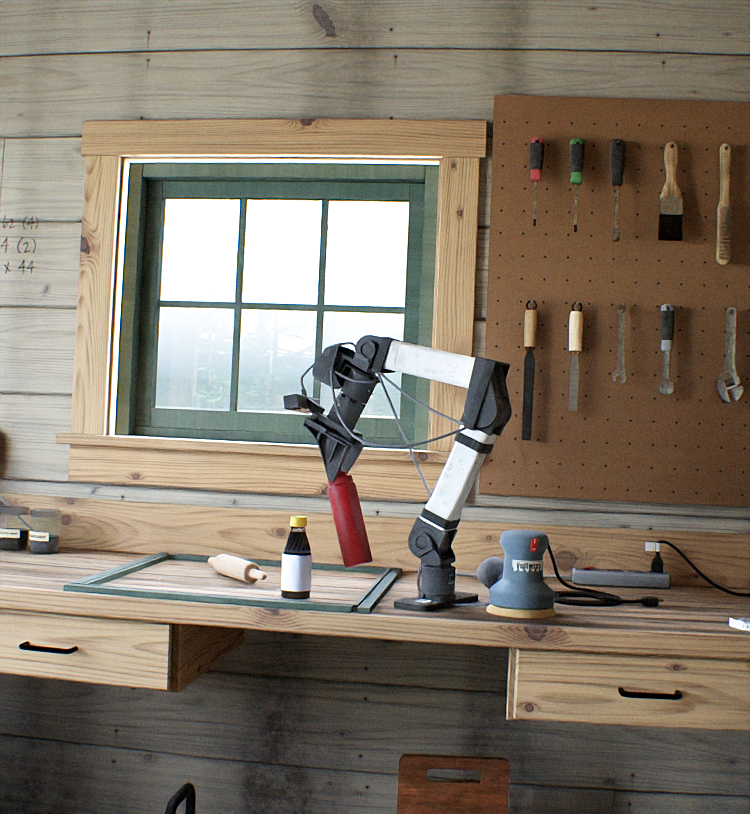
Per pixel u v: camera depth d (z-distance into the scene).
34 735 2.603
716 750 2.387
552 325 2.435
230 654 2.541
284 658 2.523
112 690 2.578
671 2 2.434
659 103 2.412
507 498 2.463
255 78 2.561
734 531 2.393
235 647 2.354
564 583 2.130
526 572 1.926
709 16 2.421
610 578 2.329
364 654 2.498
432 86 2.504
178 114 2.585
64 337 2.611
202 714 2.547
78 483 2.616
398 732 2.484
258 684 2.531
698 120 2.399
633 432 2.406
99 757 2.580
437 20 2.506
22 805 2.605
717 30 2.419
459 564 2.434
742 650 1.770
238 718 2.535
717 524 2.398
